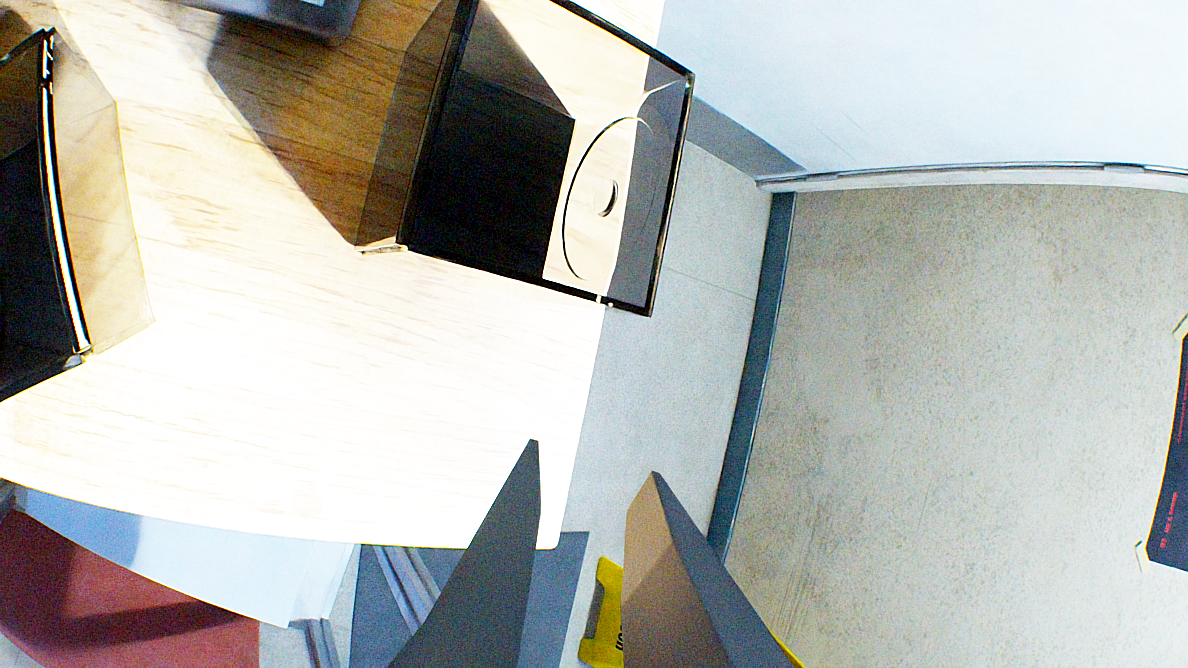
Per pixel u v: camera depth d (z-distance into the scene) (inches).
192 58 5.84
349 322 7.55
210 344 6.50
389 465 8.06
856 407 50.75
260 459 7.00
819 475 52.94
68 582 28.02
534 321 9.14
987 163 37.98
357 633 42.12
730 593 2.67
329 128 7.07
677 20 34.05
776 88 39.46
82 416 5.48
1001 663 32.58
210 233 6.35
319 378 7.38
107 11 4.93
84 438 5.51
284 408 7.14
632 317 54.36
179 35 5.67
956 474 40.64
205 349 6.46
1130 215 28.97
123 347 5.80
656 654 2.80
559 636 53.56
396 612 43.96
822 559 50.49
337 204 7.27
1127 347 28.78
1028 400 36.09
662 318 56.40
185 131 5.96
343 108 7.13
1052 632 29.56
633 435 55.98
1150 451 25.67
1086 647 26.40
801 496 54.27
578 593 54.49
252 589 28.81
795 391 57.46
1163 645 18.88
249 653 36.94
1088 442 30.81
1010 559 34.63
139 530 24.75
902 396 46.66
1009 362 38.09
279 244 6.89
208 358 6.50
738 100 43.38
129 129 5.50
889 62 30.74
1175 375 24.41
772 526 56.58
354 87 7.17
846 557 48.27
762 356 61.53
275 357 7.02
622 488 55.98
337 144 7.16
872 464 48.08
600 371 53.00
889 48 29.27
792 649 50.72
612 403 54.15
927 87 31.65
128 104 5.43
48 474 5.16
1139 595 23.44
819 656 47.88
